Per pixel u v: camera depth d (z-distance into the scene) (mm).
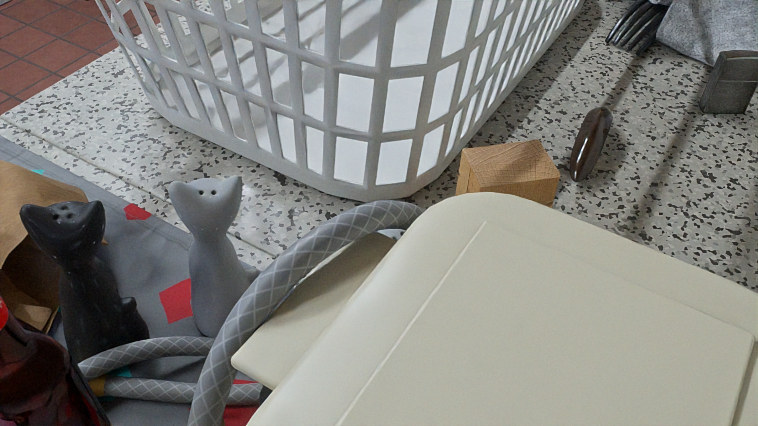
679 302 250
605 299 246
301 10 728
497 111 616
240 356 233
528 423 211
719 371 226
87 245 362
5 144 562
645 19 692
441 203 284
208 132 556
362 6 738
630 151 581
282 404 216
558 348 230
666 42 680
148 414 397
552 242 269
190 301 447
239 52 667
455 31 707
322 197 531
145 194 527
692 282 257
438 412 213
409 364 224
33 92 2143
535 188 439
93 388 394
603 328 237
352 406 213
